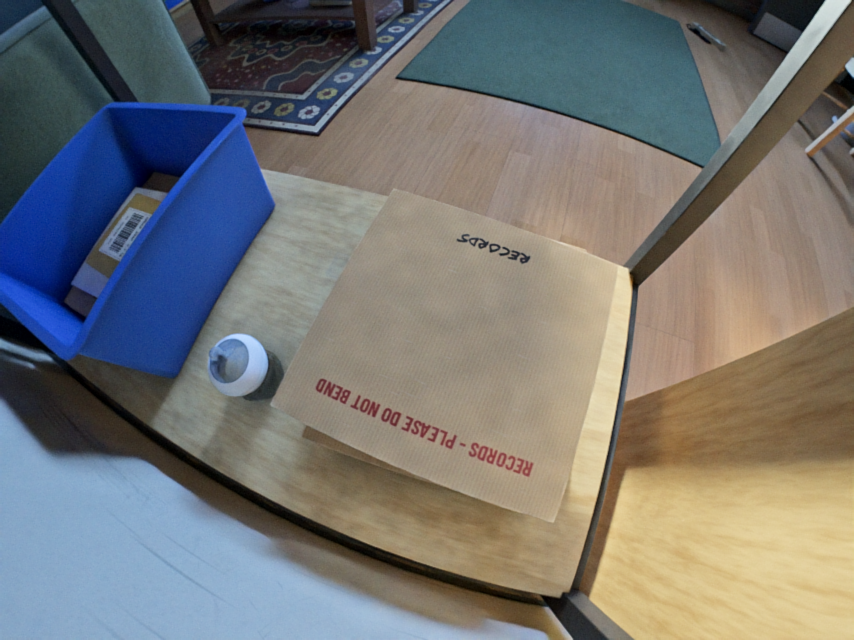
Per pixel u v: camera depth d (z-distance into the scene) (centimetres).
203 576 23.1
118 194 52.0
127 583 16.5
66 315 39.8
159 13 52.1
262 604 23.6
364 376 36.9
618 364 48.3
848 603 11.0
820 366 20.6
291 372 36.6
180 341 43.1
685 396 40.0
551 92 108.8
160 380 43.8
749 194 96.7
